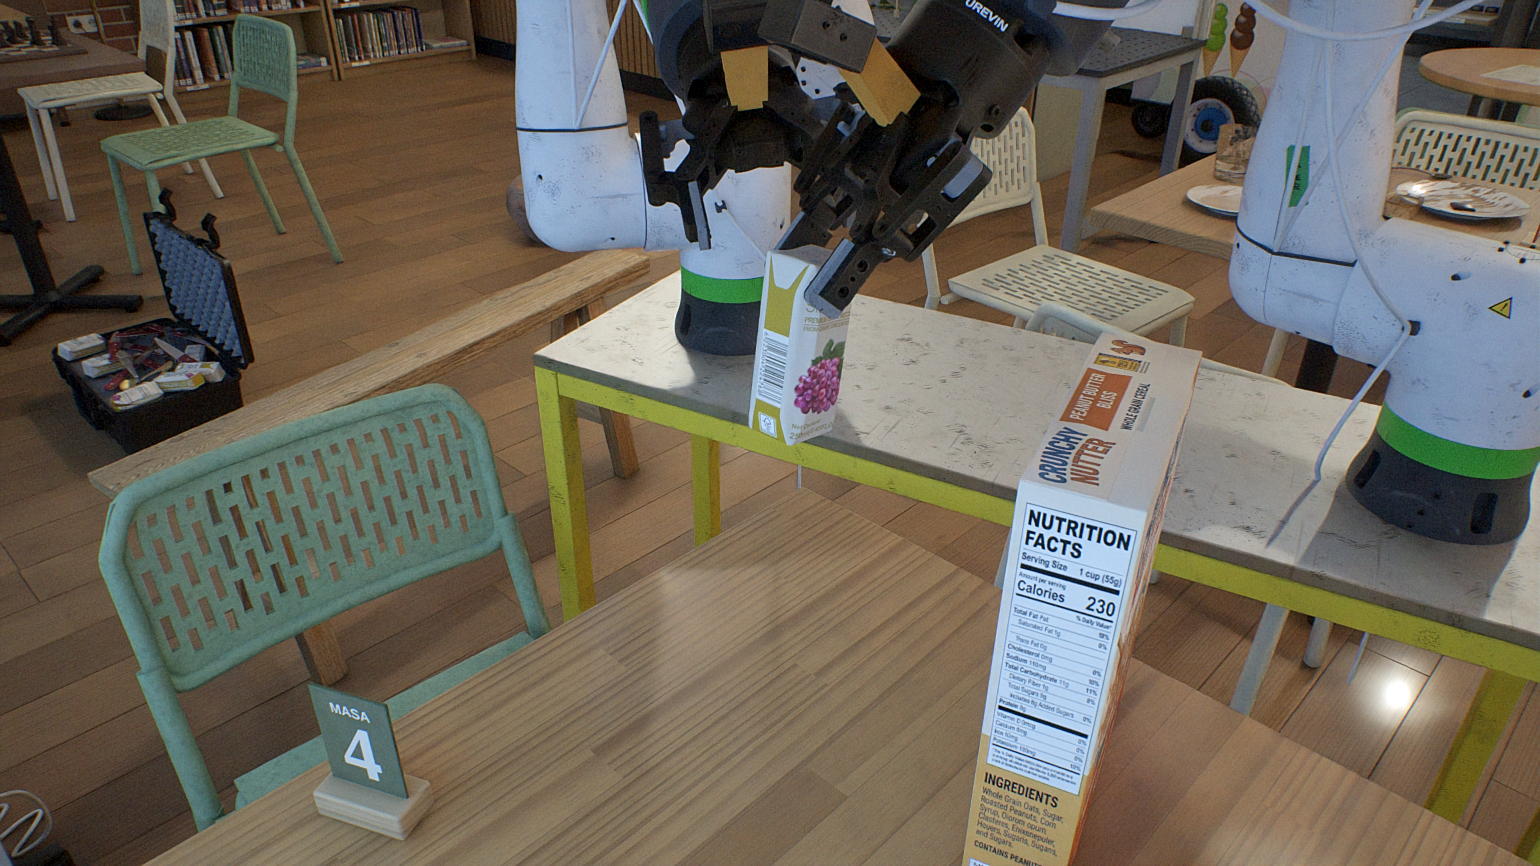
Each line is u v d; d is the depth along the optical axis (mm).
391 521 2327
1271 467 1082
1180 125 3698
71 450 2571
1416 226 962
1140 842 711
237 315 2541
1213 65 4646
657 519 2344
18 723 1801
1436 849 709
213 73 5680
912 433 1134
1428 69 3010
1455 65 3044
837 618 907
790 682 839
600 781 751
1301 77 921
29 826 1619
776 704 818
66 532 2278
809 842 708
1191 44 3498
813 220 582
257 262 3657
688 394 1205
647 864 692
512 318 2122
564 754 773
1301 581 941
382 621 2039
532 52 1126
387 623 2034
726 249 1235
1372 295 951
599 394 1267
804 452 1154
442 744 780
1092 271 2446
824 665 857
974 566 2209
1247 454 1103
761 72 637
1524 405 906
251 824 716
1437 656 1985
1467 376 914
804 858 697
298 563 1193
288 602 1190
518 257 3726
